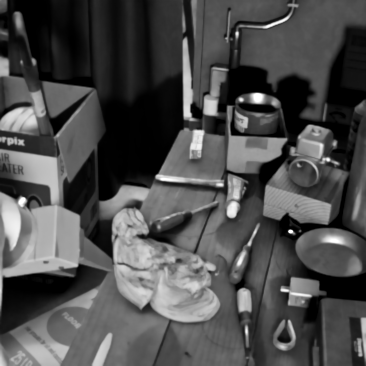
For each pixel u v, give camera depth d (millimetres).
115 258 1331
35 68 2201
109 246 2975
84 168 2737
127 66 2971
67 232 804
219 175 1673
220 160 1729
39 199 2537
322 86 2073
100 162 2999
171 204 1563
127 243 1373
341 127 2125
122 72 2961
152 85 2847
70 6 2758
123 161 3165
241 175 1679
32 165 2470
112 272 1363
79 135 2567
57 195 2513
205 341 1229
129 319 1261
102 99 2858
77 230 823
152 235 1467
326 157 1459
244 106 1723
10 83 2778
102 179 3042
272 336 1248
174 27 2698
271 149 1653
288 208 1511
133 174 3239
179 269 1315
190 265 1340
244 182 1639
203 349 1213
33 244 784
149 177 3169
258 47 2050
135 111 3076
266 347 1226
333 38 1997
